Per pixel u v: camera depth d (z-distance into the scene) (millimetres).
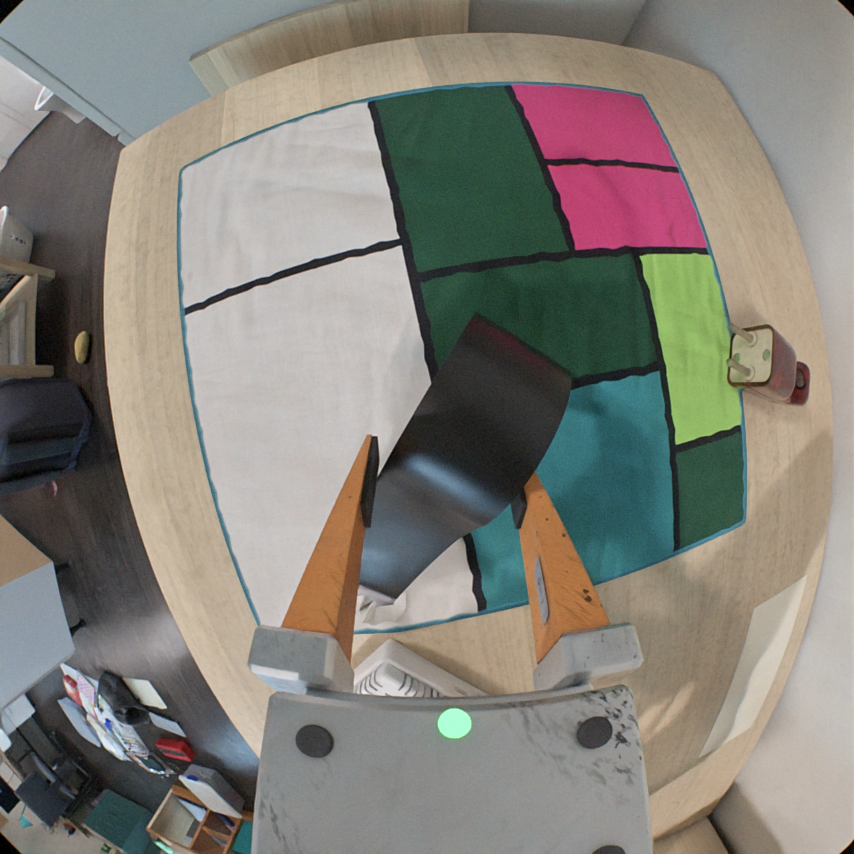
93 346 902
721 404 171
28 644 610
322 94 158
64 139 805
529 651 184
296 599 80
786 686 202
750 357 150
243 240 166
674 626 183
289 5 155
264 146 161
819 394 170
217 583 182
